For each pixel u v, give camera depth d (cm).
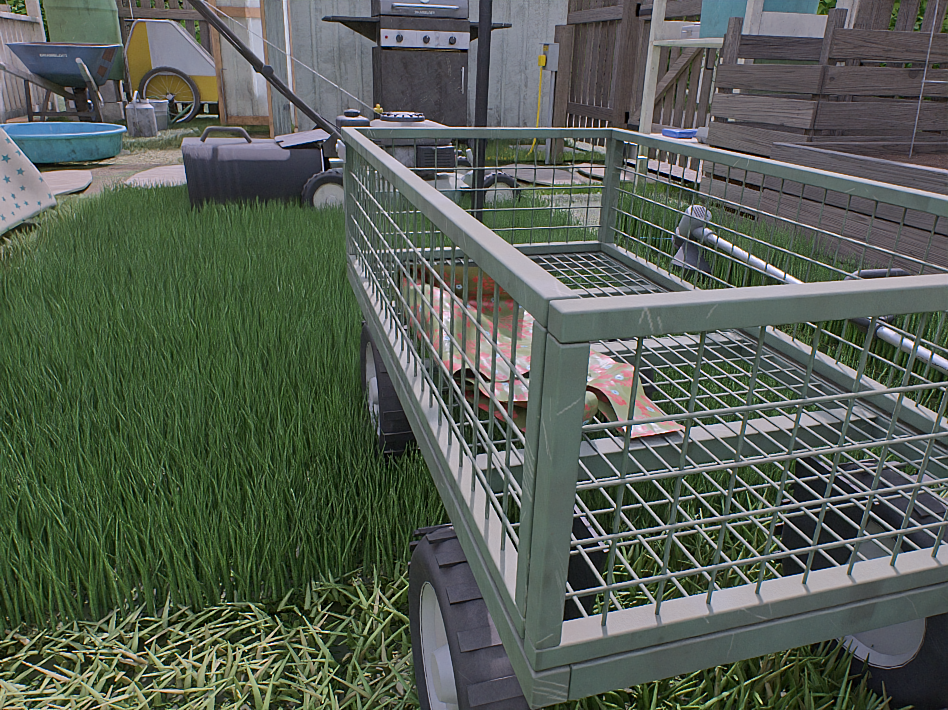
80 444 108.0
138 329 143.9
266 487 102.9
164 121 585.6
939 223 160.9
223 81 615.7
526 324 89.4
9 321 144.3
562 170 438.9
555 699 40.5
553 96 469.0
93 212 256.4
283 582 84.6
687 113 414.9
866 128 226.3
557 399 32.6
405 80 471.4
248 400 116.1
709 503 99.6
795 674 73.1
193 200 261.1
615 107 482.5
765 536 93.4
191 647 76.5
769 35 266.6
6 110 544.0
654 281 112.1
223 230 243.5
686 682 73.4
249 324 156.7
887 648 71.4
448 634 52.7
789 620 44.0
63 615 79.2
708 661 43.2
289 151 264.0
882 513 68.4
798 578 44.7
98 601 84.4
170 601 85.2
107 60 548.4
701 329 33.4
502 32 539.4
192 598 83.4
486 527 48.2
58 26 596.2
